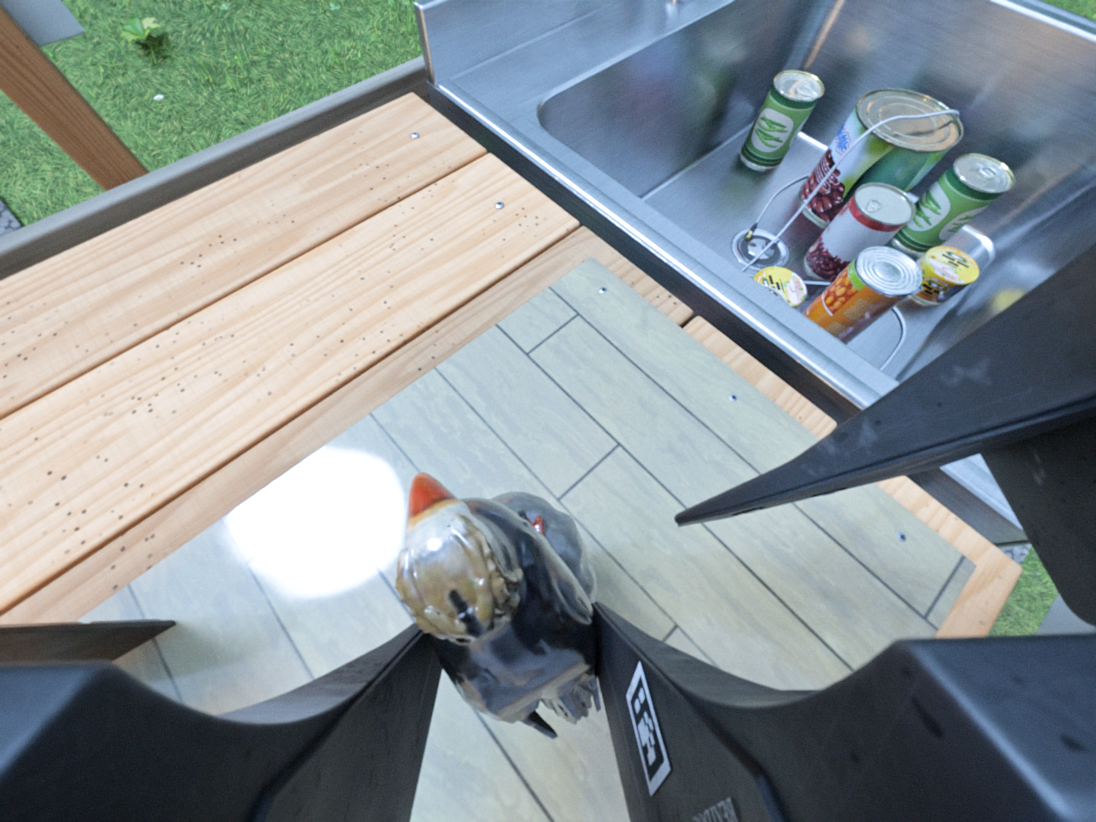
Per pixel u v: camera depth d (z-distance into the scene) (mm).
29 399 271
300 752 50
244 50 1270
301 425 267
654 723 76
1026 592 1043
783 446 267
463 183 364
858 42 635
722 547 240
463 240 336
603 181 365
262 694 206
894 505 252
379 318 303
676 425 271
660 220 347
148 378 278
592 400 277
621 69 461
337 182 361
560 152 380
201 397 273
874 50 627
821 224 663
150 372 280
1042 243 538
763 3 555
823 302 538
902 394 74
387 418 269
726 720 53
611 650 105
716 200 681
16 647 156
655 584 231
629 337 299
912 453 73
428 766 196
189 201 347
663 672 74
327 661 212
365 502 246
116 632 189
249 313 302
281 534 238
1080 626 225
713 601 228
